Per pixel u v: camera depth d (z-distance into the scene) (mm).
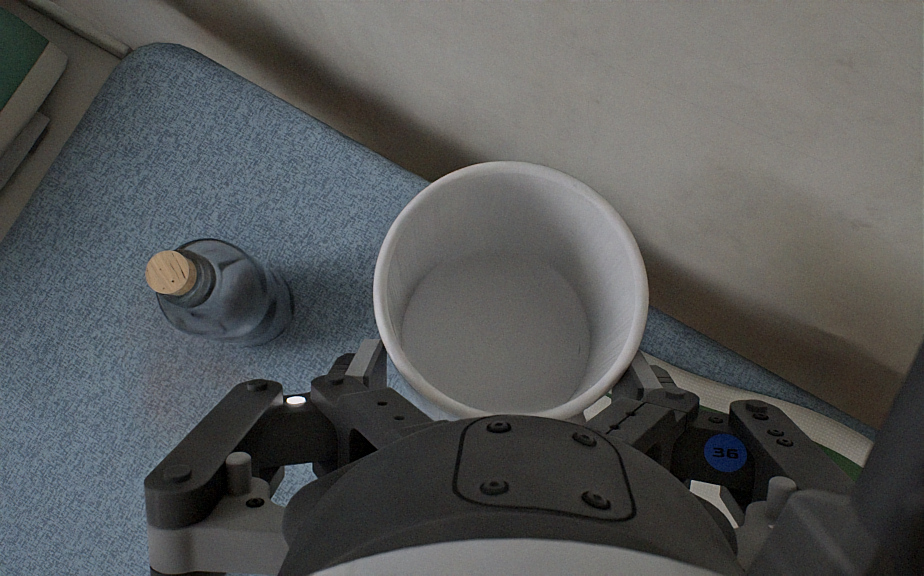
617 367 218
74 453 365
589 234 249
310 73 462
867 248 273
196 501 144
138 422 366
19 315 376
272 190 377
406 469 105
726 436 187
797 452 166
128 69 390
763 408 186
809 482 153
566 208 246
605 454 108
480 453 103
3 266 379
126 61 391
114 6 597
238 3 411
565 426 113
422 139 461
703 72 224
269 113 383
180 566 145
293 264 372
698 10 199
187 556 145
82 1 650
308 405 196
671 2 202
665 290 479
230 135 382
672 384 218
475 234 283
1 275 379
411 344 296
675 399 194
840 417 350
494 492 92
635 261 226
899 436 58
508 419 114
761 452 169
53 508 362
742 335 479
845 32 177
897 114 194
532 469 98
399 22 314
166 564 145
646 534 89
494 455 102
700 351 356
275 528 145
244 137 382
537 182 238
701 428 189
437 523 88
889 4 162
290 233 374
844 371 432
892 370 384
